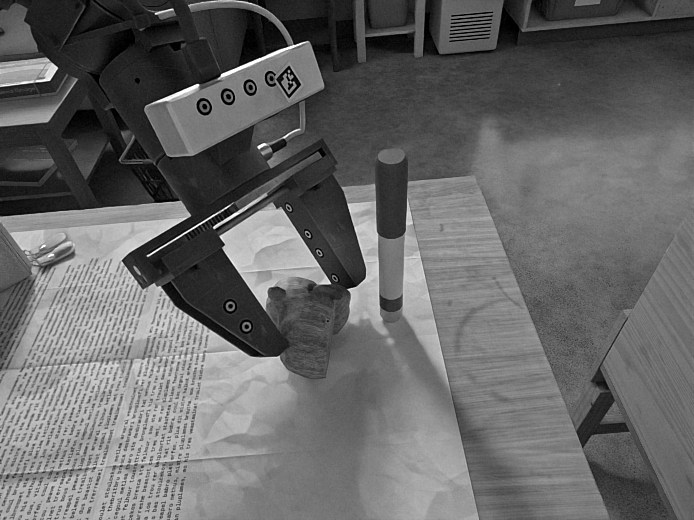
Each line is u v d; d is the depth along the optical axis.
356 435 0.295
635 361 0.768
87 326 0.366
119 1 0.251
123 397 0.323
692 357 0.636
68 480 0.288
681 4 2.519
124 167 2.119
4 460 0.299
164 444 0.299
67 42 0.274
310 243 0.339
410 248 0.400
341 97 2.412
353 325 0.351
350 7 2.778
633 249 1.594
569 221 1.704
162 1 0.271
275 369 0.330
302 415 0.306
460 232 0.410
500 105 2.260
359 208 0.438
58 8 0.255
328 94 2.441
